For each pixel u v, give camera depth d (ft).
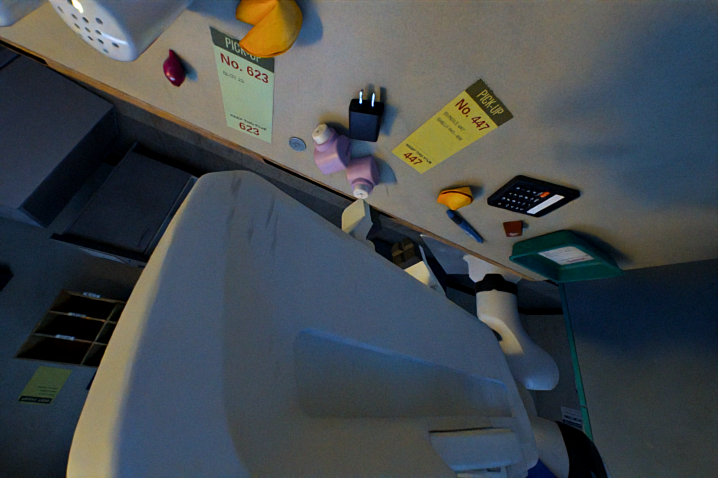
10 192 3.916
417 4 0.563
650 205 0.993
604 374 2.542
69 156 4.527
